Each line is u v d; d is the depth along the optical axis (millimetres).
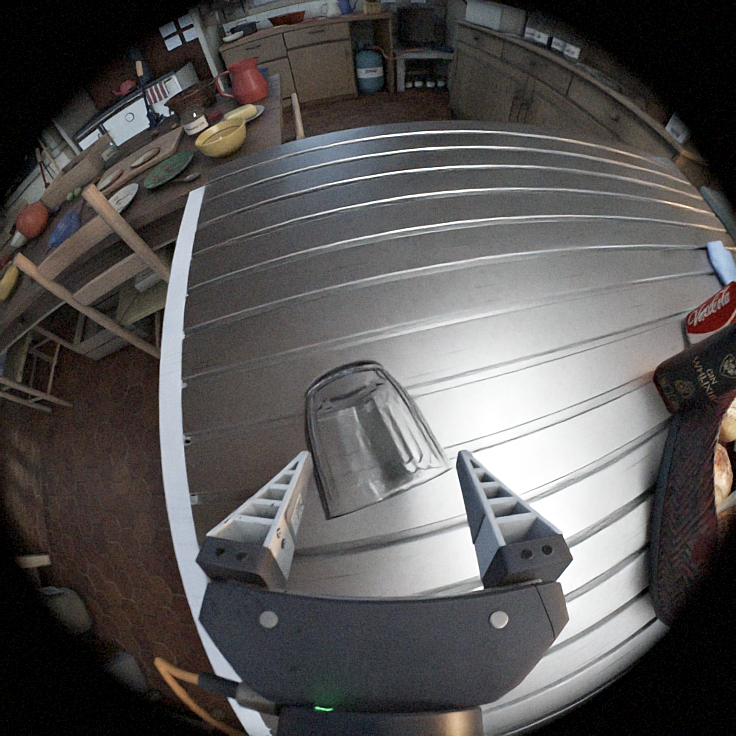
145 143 721
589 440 204
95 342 1153
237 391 241
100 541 947
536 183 308
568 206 293
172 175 554
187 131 600
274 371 245
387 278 273
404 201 310
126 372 1256
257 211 316
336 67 1663
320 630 61
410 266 270
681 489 144
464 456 144
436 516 198
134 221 527
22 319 619
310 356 247
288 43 1346
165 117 802
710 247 254
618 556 164
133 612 819
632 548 163
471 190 305
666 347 222
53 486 1046
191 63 1456
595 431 205
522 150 345
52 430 1170
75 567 878
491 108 1287
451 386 242
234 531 104
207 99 712
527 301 254
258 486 215
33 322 671
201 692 670
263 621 61
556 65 662
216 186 349
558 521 185
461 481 141
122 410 1175
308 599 71
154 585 882
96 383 1243
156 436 1120
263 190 330
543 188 305
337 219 298
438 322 262
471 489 123
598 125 672
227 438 228
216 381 246
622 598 147
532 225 282
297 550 206
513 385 226
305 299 276
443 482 206
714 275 249
